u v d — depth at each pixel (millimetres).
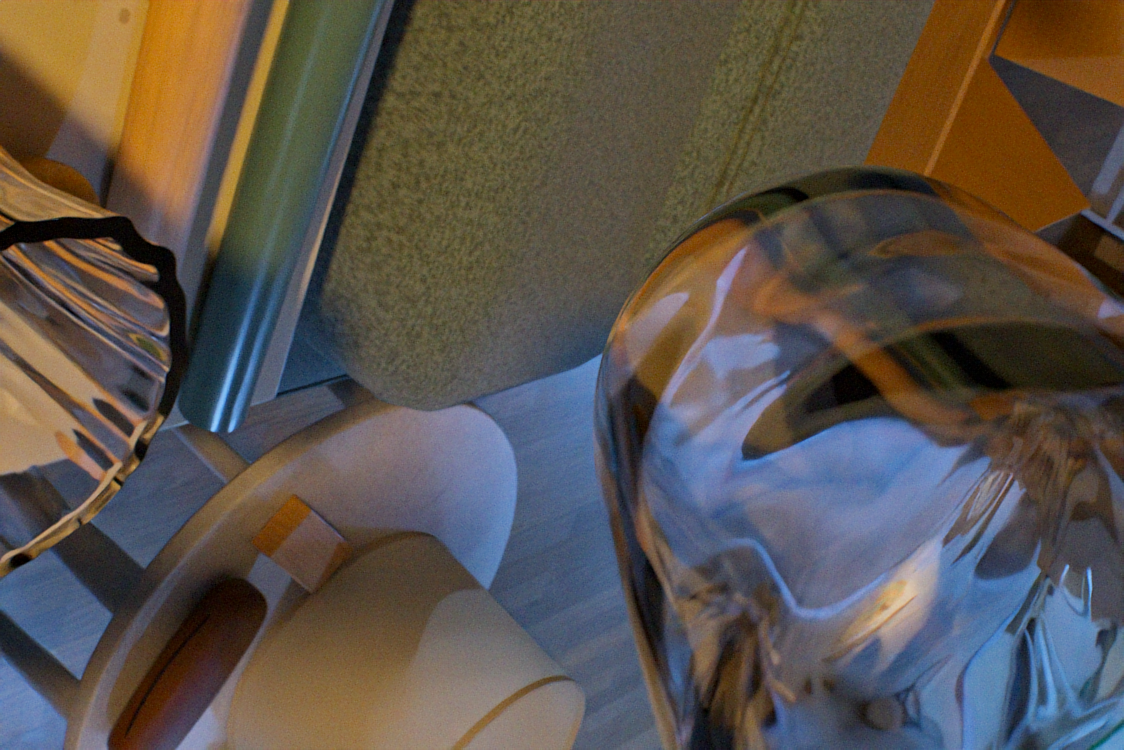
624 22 646
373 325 707
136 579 1187
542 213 681
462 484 1374
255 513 1175
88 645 2006
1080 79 1283
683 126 724
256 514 1177
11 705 1955
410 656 1255
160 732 1164
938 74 960
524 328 723
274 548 1182
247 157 559
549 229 691
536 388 2478
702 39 696
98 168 522
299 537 1195
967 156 1196
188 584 1162
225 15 485
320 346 745
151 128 501
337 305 718
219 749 1321
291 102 541
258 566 1216
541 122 651
